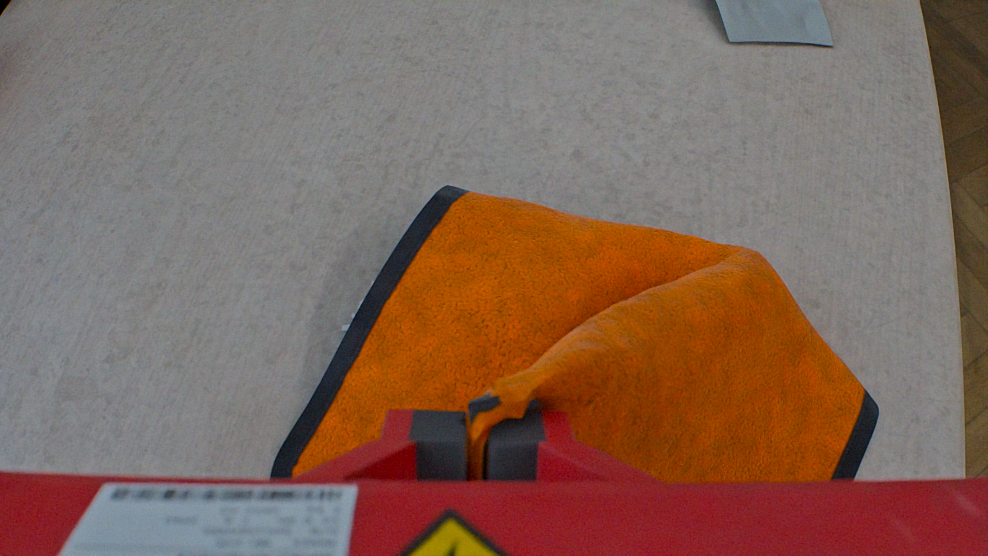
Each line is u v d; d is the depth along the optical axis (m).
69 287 0.225
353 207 0.247
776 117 0.283
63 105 0.258
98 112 0.257
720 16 0.305
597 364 0.156
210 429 0.212
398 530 0.089
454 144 0.261
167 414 0.212
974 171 1.407
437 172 0.256
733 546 0.091
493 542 0.088
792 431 0.221
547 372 0.148
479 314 0.206
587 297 0.217
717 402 0.195
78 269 0.228
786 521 0.096
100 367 0.215
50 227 0.234
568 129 0.269
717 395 0.193
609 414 0.162
